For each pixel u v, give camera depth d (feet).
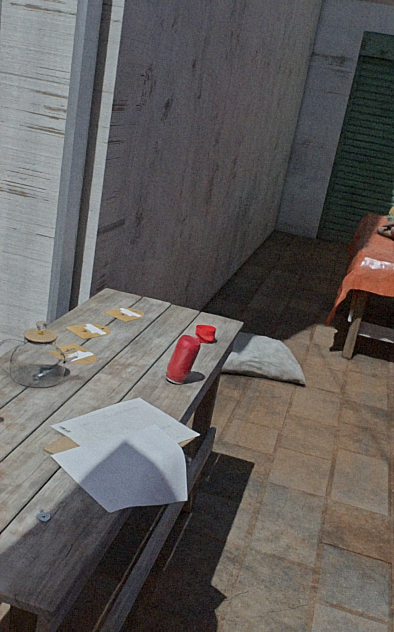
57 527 3.987
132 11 7.685
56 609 3.442
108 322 7.227
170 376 6.057
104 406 5.465
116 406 5.474
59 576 3.619
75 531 3.981
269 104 18.270
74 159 7.805
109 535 4.370
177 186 11.350
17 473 4.416
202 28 10.498
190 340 6.003
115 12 7.461
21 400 5.326
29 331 5.616
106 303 7.773
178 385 6.068
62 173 7.925
